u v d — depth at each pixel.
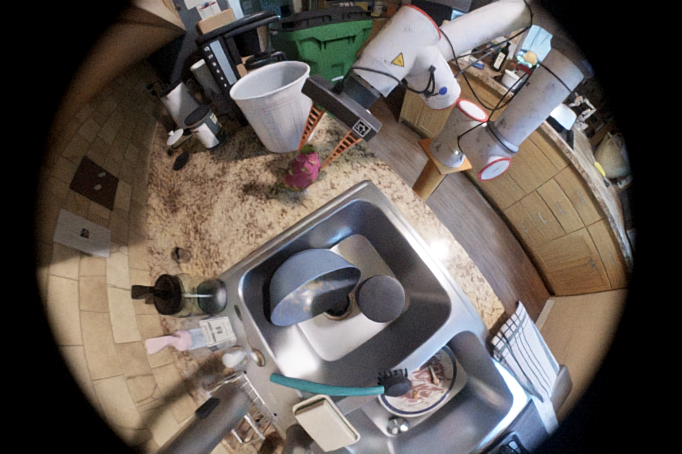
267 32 0.332
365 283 0.321
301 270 0.332
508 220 1.210
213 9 0.503
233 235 0.386
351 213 0.438
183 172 0.494
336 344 0.453
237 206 0.415
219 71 0.330
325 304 0.496
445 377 0.361
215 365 0.266
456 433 0.210
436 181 0.680
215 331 0.249
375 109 1.874
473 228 1.257
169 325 0.230
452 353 0.383
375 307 0.303
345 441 0.179
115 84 0.240
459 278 0.313
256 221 0.395
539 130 0.586
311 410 0.210
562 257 0.722
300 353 0.374
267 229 0.385
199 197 0.441
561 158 0.526
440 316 0.309
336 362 0.417
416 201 0.384
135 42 0.083
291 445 0.165
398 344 0.329
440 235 0.350
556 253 0.773
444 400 0.324
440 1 1.358
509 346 0.214
